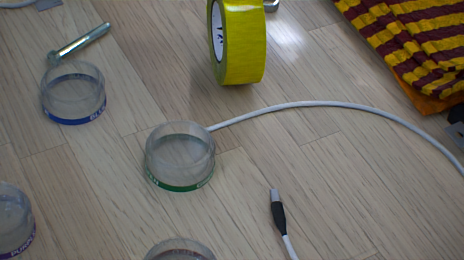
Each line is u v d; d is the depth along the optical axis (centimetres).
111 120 68.1
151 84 71.3
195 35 76.0
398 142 68.8
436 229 62.8
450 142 69.3
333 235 61.8
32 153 65.1
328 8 80.2
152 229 61.0
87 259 58.8
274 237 61.4
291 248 60.0
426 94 69.9
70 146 65.9
